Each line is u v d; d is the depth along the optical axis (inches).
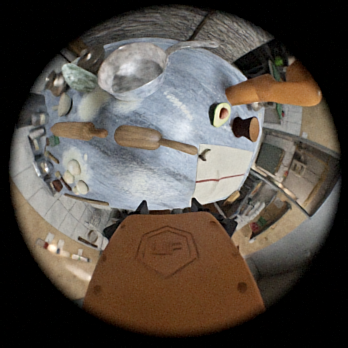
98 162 8.85
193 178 14.14
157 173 12.18
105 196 12.29
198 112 8.64
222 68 4.11
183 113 8.49
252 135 8.90
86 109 4.18
